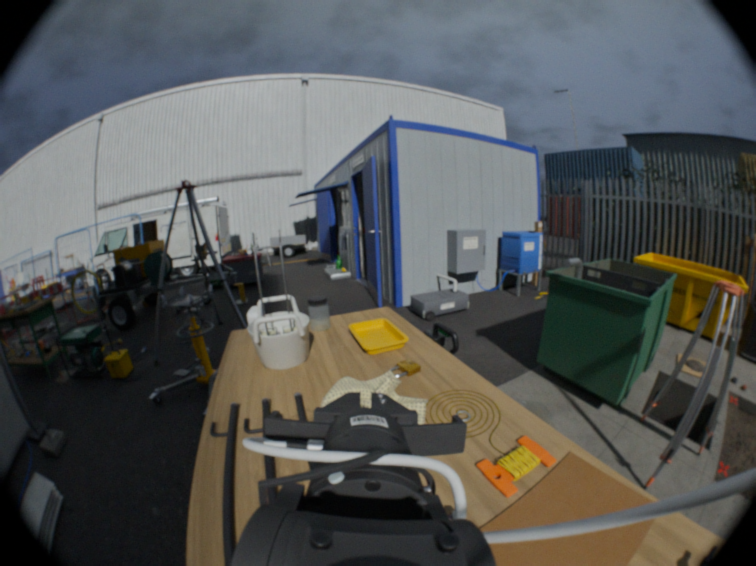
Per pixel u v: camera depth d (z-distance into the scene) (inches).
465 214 151.40
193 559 5.90
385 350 29.81
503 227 164.79
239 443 15.87
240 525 9.26
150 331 113.99
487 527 9.30
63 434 27.59
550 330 68.94
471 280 162.70
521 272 149.72
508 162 156.47
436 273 152.10
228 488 11.24
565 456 12.72
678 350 62.75
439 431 6.90
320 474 3.30
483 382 22.96
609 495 8.23
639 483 25.64
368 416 6.17
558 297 65.50
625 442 38.13
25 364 37.69
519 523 8.99
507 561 6.89
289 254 353.71
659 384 56.45
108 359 64.21
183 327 72.87
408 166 132.47
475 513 10.46
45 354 52.00
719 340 53.27
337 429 5.76
